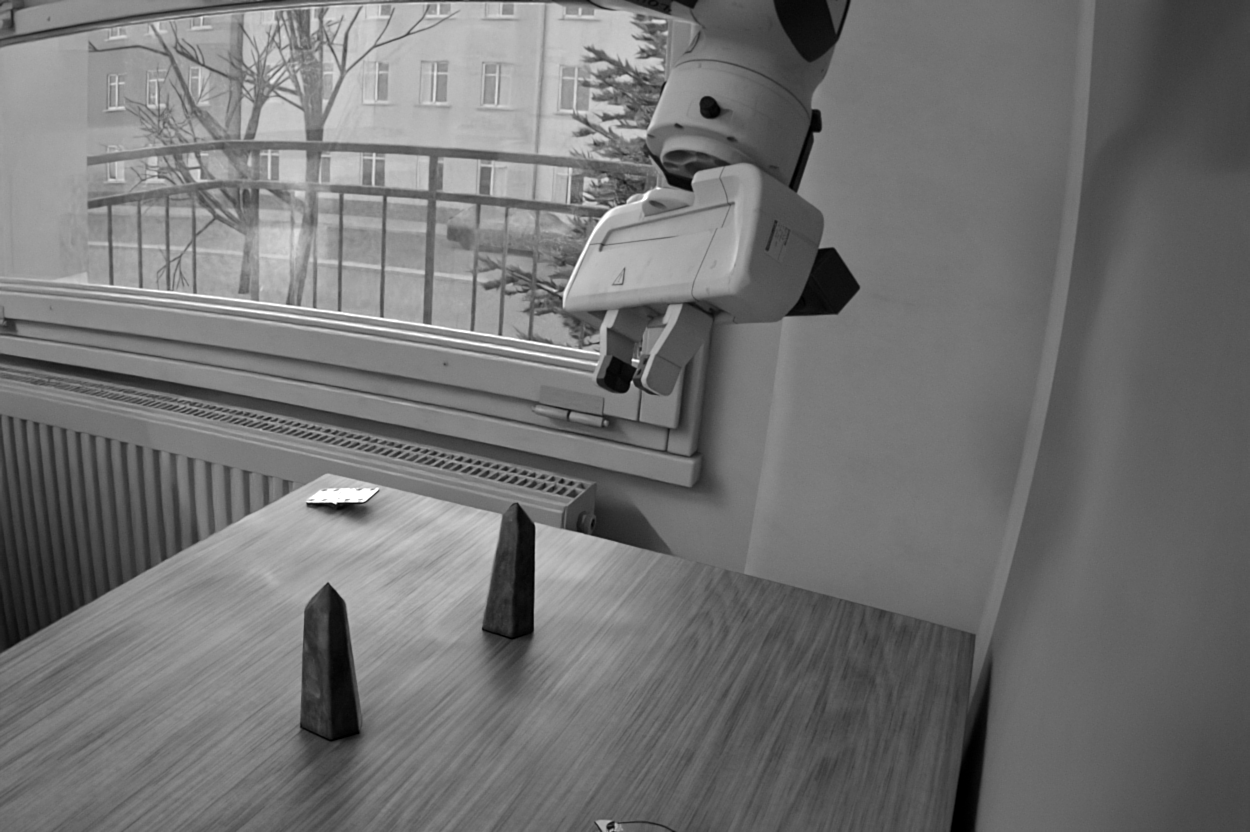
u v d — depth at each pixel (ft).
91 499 5.140
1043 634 1.801
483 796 2.036
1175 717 0.784
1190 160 0.992
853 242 3.198
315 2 3.890
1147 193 1.293
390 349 4.345
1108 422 1.496
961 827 2.290
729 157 1.757
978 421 3.223
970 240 3.002
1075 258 2.298
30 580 5.683
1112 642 1.150
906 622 2.764
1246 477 0.695
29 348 5.438
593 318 2.089
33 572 5.617
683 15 1.637
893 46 2.853
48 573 5.550
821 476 3.573
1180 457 0.954
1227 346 0.796
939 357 3.208
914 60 2.840
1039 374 2.997
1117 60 1.644
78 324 5.147
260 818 1.940
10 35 4.633
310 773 2.075
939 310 3.147
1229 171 0.810
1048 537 2.045
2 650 6.085
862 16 2.856
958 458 3.306
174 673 2.381
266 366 4.751
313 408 4.688
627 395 3.937
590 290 2.026
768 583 2.945
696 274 1.674
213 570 2.866
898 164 3.017
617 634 2.641
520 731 2.242
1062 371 2.315
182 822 1.913
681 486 4.143
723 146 1.756
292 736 2.186
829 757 2.184
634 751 2.190
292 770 2.081
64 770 2.025
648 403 3.910
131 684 2.329
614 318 1.950
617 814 1.999
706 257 1.663
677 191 1.777
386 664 2.465
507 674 2.448
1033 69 2.653
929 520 3.438
